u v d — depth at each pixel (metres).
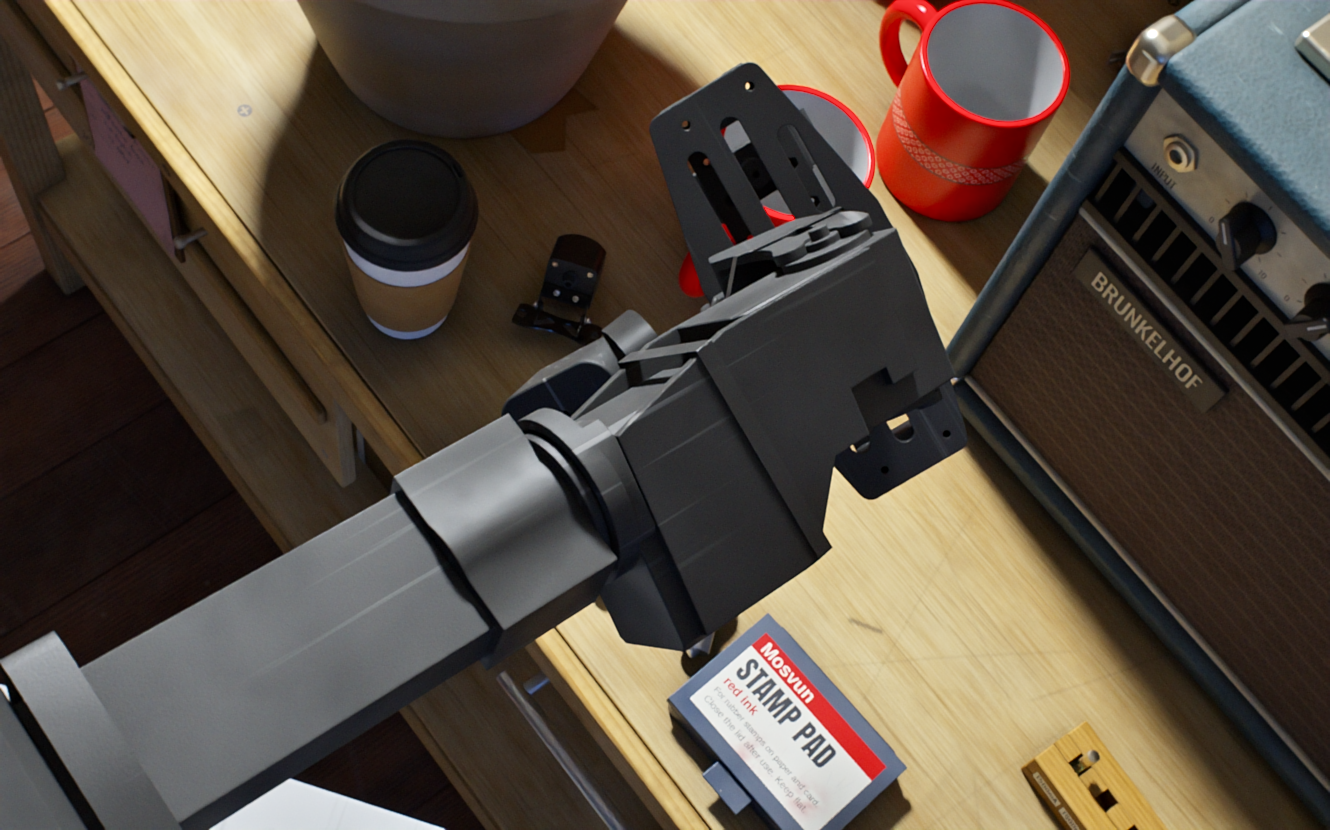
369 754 1.662
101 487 1.732
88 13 0.904
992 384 0.846
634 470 0.401
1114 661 0.839
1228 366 0.688
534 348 0.862
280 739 0.358
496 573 0.385
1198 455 0.741
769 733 0.781
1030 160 0.954
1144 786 0.815
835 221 0.469
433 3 0.717
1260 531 0.735
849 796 0.774
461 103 0.845
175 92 0.892
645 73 0.940
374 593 0.379
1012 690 0.825
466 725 1.486
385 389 0.841
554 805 1.469
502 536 0.388
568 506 0.397
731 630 0.816
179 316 1.603
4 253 1.821
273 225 0.869
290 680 0.365
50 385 1.768
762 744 0.778
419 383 0.845
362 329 0.852
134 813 0.338
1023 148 0.871
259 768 0.354
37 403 1.758
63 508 1.717
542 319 0.869
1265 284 0.651
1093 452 0.806
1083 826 0.781
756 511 0.419
